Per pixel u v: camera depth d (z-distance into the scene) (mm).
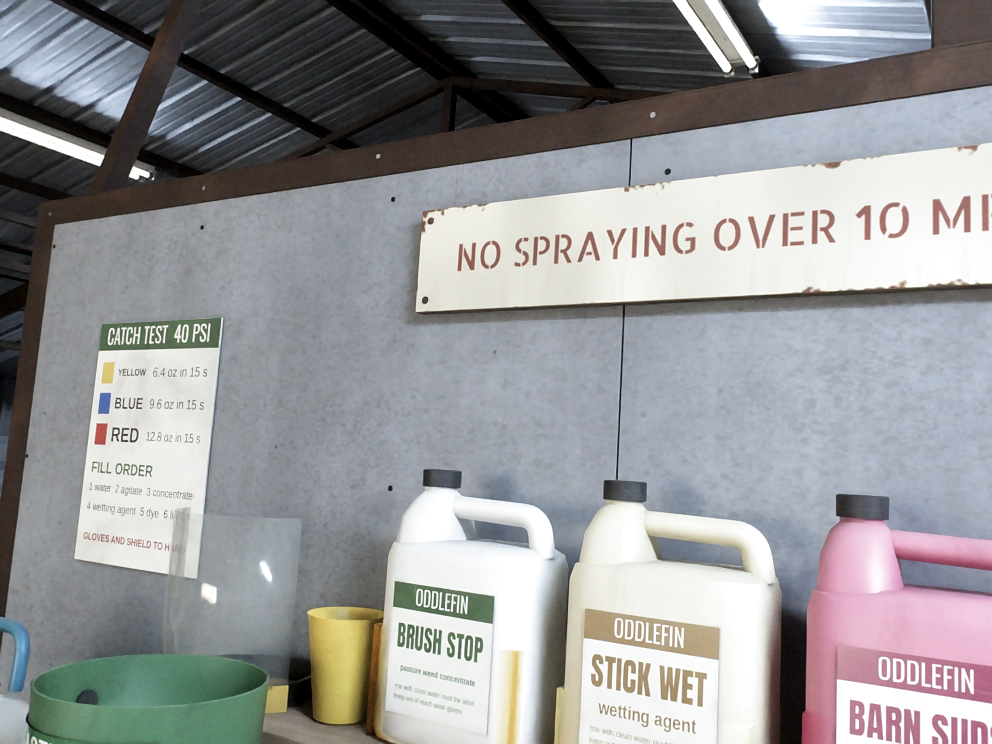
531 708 890
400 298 1216
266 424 1311
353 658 1007
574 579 866
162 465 1405
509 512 953
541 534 929
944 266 862
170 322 1444
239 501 1316
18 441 1615
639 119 1068
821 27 4279
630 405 1024
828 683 733
